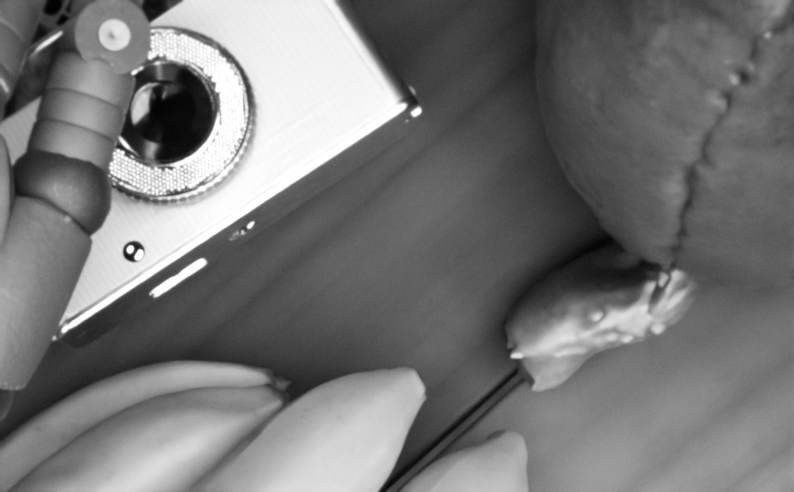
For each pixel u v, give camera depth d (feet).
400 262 1.959
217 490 1.708
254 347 1.964
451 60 1.971
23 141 1.837
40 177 1.514
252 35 1.826
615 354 1.934
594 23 1.651
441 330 1.950
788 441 1.913
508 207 1.954
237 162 1.789
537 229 1.950
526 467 1.932
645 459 1.924
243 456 1.724
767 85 1.557
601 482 1.925
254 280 1.970
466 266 1.953
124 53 1.539
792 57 1.531
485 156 1.960
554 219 1.949
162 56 1.793
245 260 1.972
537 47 1.803
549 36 1.747
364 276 1.961
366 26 1.832
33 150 1.533
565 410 1.934
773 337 1.923
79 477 1.753
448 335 1.949
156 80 1.791
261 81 1.822
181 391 1.831
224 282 1.972
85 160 1.527
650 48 1.591
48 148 1.525
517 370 1.976
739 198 1.655
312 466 1.706
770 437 1.915
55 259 1.501
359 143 1.826
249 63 1.825
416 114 1.854
